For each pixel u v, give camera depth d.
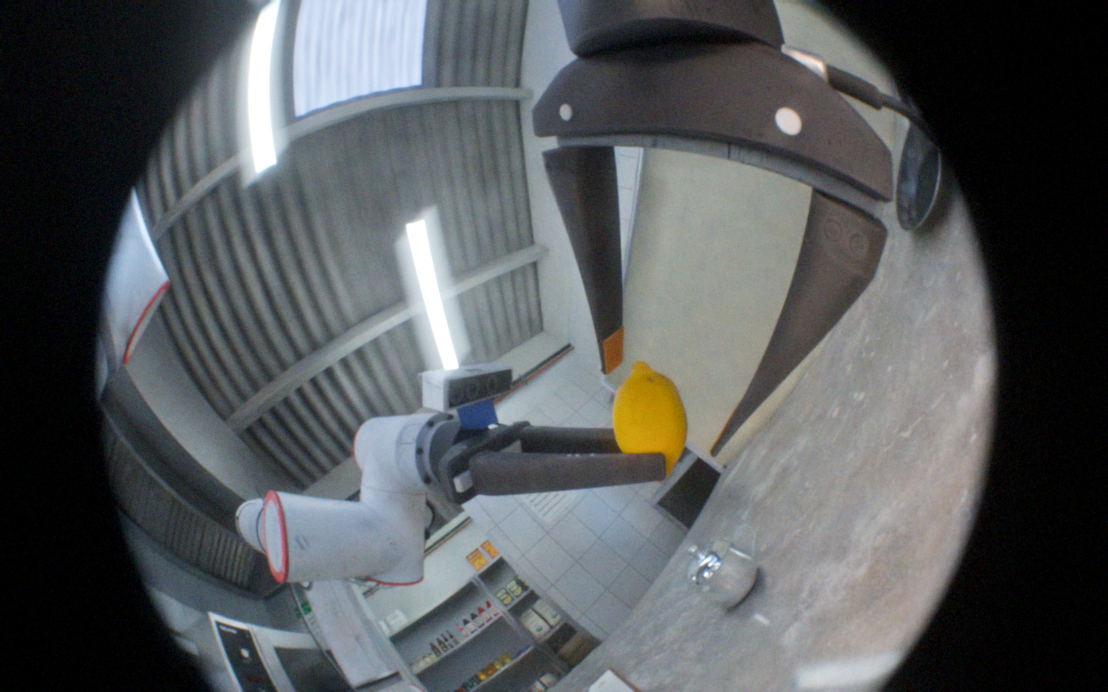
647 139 0.063
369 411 1.845
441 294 1.727
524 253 2.118
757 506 0.417
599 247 0.112
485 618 2.057
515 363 2.535
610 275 0.126
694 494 1.677
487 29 0.865
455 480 0.170
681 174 0.564
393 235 1.469
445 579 2.575
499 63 1.148
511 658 1.780
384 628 1.839
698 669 0.181
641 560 1.406
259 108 0.253
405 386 1.993
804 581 0.150
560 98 0.061
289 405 1.324
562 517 1.617
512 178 1.848
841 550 0.125
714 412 0.875
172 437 0.300
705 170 0.513
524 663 1.949
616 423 0.167
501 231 2.002
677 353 0.895
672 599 0.455
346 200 1.137
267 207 0.783
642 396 0.155
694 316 0.772
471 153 1.523
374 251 1.429
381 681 0.207
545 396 2.283
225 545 0.667
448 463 0.172
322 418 1.540
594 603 1.245
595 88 0.051
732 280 0.620
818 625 0.085
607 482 0.155
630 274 0.876
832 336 0.426
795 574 0.174
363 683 0.188
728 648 0.174
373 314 1.595
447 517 3.010
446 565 2.694
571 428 0.225
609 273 0.125
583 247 0.111
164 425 0.260
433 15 0.598
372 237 1.378
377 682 0.201
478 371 0.214
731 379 0.766
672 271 0.752
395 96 0.871
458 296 2.013
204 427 0.547
